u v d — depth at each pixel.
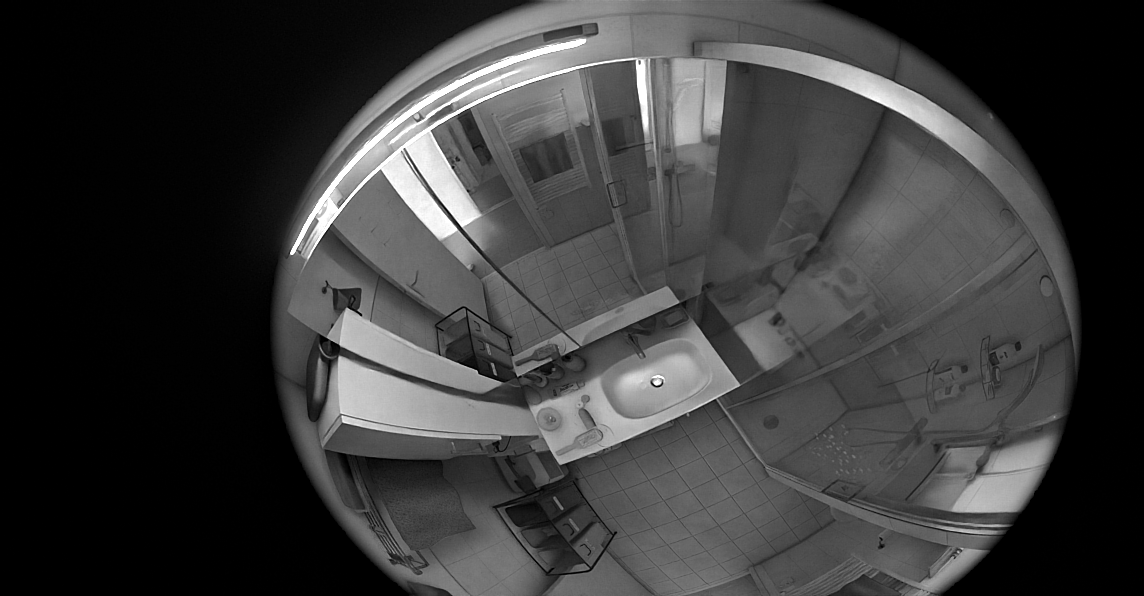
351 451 0.190
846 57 0.183
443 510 0.468
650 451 1.662
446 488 0.561
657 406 1.099
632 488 1.544
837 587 0.527
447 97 0.112
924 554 0.341
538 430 0.948
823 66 0.108
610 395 1.061
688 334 1.104
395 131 0.094
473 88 0.128
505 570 0.547
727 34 0.160
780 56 0.130
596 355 1.071
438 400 0.479
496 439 0.643
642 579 1.166
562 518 1.077
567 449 0.899
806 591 0.589
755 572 1.097
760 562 1.219
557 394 0.995
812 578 0.741
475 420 0.594
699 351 1.082
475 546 0.553
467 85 0.114
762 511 1.440
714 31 0.151
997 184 0.054
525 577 0.597
